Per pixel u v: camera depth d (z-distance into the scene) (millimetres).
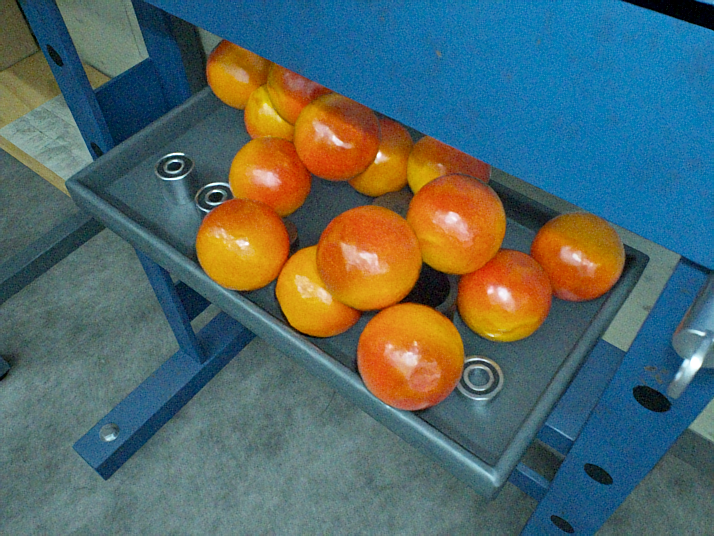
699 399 356
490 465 450
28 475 1002
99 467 960
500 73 281
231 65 667
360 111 537
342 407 1061
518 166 309
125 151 669
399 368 427
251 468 1000
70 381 1103
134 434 992
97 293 1220
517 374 525
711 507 946
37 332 1168
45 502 975
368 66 331
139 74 736
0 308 1204
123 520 955
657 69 235
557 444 510
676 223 273
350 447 1017
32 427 1052
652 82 240
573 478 504
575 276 517
